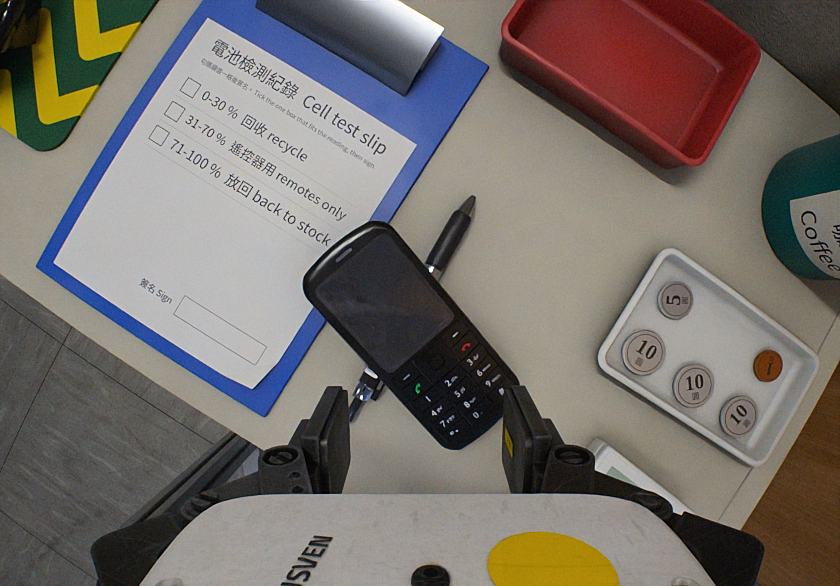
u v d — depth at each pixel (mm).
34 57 250
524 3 238
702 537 102
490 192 268
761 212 276
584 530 84
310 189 259
